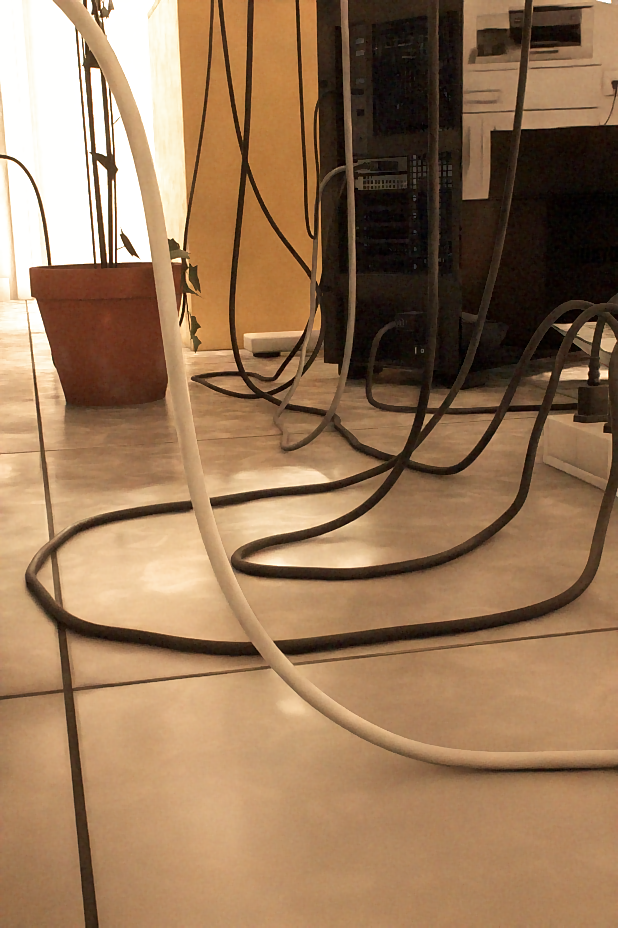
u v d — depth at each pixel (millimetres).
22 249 3195
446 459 1040
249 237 1894
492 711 518
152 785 459
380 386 1480
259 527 831
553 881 388
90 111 1492
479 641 603
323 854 407
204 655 593
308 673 566
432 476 975
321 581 706
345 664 576
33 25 3202
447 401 985
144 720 518
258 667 577
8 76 3102
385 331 1377
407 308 1444
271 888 388
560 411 1266
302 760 477
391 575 714
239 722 514
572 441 954
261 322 1926
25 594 697
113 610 664
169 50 1918
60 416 1318
